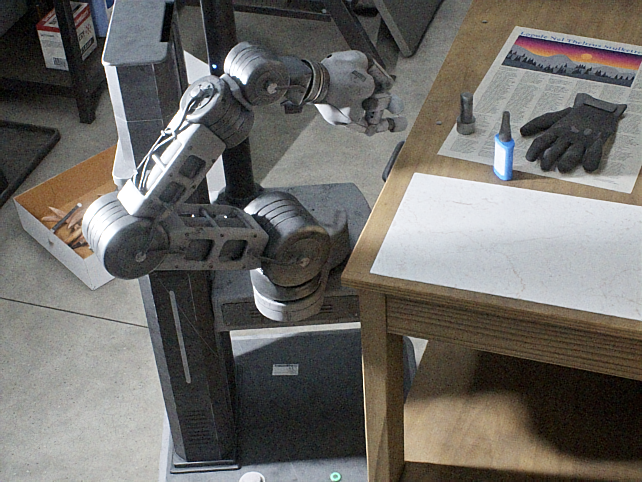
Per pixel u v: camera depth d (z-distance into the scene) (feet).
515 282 4.987
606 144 5.753
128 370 8.819
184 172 5.043
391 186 5.574
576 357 5.020
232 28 6.062
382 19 12.863
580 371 6.795
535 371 6.813
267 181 10.615
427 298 4.999
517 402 6.632
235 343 7.813
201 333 6.279
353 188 6.870
